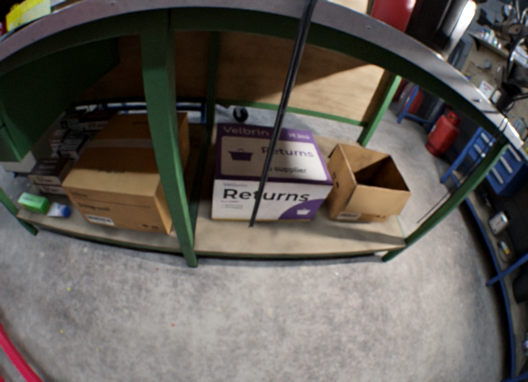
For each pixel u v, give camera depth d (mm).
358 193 704
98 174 542
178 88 1000
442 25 219
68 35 167
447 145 1737
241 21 210
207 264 850
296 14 177
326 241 782
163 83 263
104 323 575
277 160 710
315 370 601
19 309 416
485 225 1033
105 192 517
